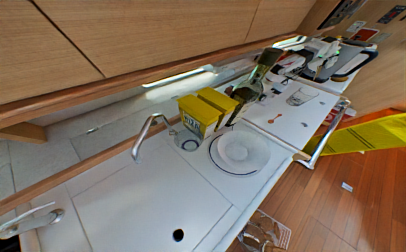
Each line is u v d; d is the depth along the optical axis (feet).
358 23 3.321
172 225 0.778
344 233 2.841
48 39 0.486
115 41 0.625
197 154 1.111
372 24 3.224
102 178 0.935
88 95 0.764
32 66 0.517
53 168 0.950
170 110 1.452
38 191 0.803
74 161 0.995
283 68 1.071
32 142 1.018
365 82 4.075
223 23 0.960
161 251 0.700
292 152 1.157
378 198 3.380
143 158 1.059
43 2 0.417
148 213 0.811
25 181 0.881
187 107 0.784
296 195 3.318
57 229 0.736
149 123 0.631
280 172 0.989
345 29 3.572
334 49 0.993
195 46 0.967
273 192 3.336
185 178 0.970
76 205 0.818
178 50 0.899
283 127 1.391
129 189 0.898
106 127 1.237
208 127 0.852
